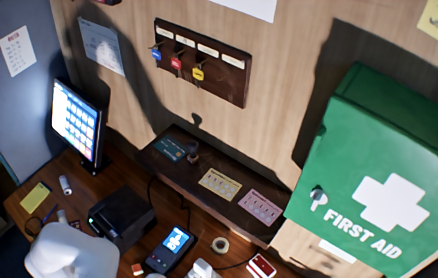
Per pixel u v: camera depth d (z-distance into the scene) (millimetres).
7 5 722
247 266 938
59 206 1050
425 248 394
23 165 1074
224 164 762
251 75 576
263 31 498
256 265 893
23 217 995
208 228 1048
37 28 865
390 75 404
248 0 476
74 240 482
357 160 391
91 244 501
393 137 335
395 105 360
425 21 322
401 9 335
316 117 541
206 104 712
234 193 705
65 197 1080
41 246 455
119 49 796
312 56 471
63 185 1081
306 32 451
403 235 411
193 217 1073
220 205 683
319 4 408
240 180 732
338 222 491
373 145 361
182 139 809
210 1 523
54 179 1130
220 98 669
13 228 1833
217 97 674
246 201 693
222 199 694
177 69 629
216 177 733
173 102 790
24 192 1070
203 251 988
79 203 1070
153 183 1159
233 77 590
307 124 564
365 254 496
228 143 751
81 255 479
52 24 911
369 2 359
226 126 716
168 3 586
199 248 995
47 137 1133
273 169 705
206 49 587
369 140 361
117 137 1179
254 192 710
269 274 874
